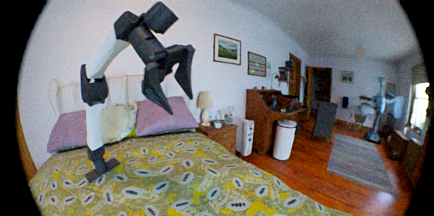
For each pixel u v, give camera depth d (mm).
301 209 280
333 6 921
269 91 2005
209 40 1441
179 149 657
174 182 390
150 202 282
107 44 189
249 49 1884
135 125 846
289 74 2890
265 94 2080
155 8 174
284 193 374
